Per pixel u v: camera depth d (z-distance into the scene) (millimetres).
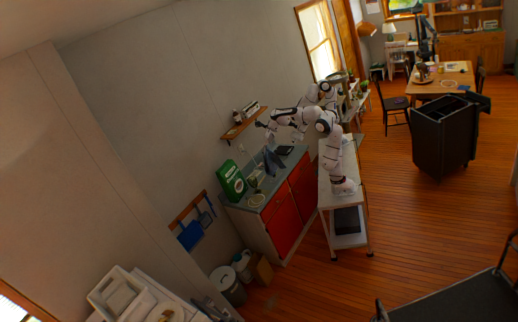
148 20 1820
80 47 1467
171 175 2113
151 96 1919
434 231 2443
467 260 2065
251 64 2769
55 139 1069
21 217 960
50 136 1050
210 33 2303
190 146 2244
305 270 2620
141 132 1880
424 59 4172
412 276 2167
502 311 1422
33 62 957
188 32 2118
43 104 1012
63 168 1106
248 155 2836
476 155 3021
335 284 2383
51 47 1008
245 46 2675
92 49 1530
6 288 1183
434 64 3843
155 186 2002
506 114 3414
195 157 2293
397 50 5170
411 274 2186
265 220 2407
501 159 2805
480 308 1496
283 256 2692
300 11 3651
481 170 2804
